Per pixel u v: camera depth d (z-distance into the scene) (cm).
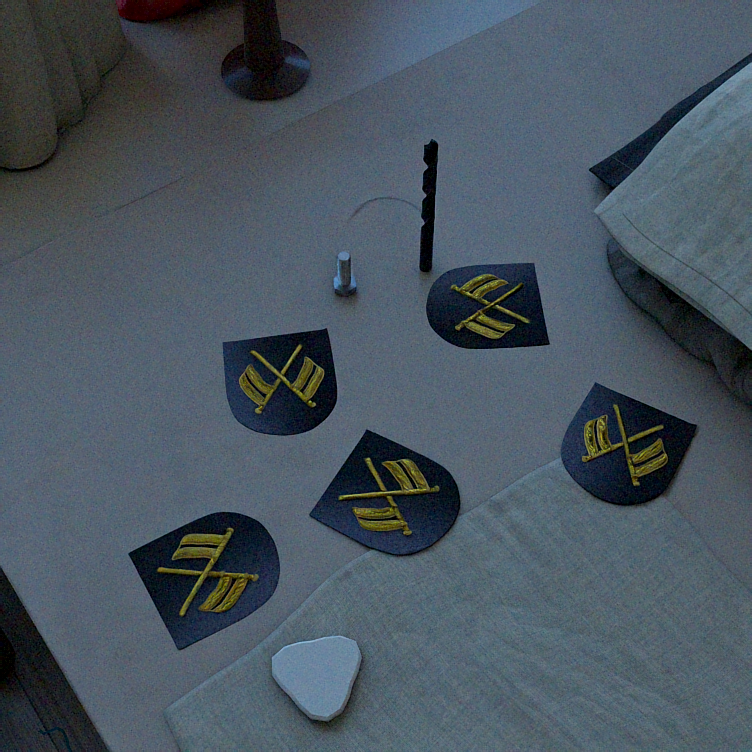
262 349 87.9
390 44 111.1
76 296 90.8
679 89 103.3
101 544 79.2
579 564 78.1
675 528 79.4
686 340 87.3
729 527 79.7
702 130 84.5
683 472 82.1
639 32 107.4
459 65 105.0
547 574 77.7
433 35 111.7
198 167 102.4
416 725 72.2
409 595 77.0
